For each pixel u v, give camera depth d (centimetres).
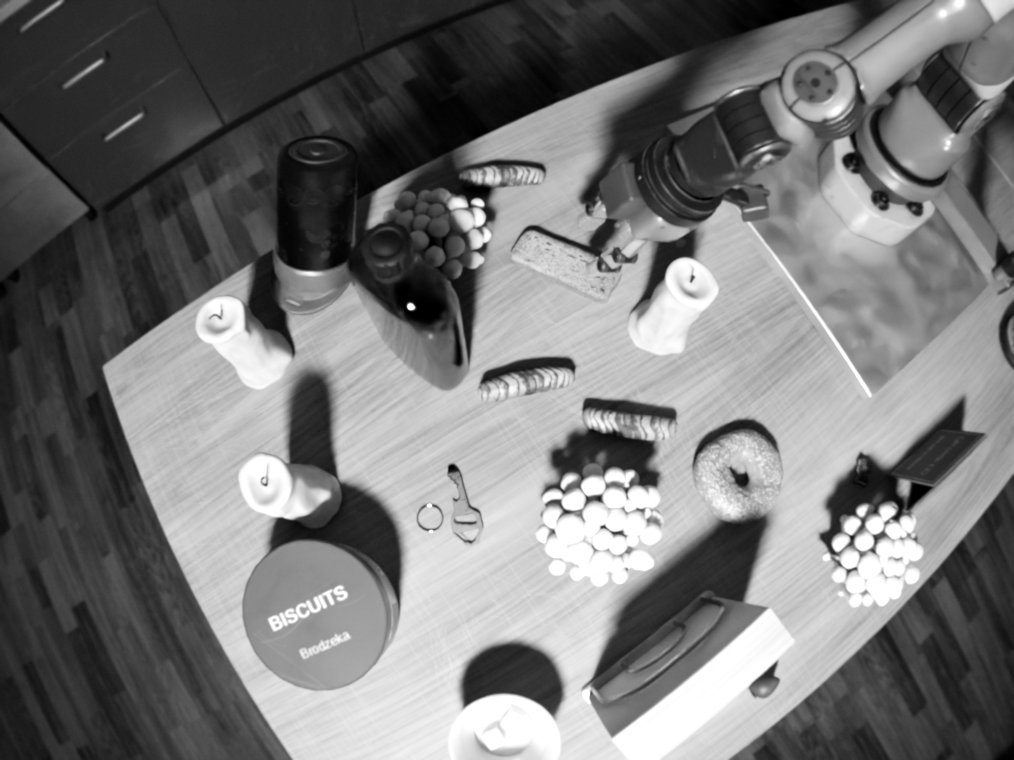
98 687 122.4
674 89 66.5
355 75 177.0
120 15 102.4
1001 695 130.3
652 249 60.1
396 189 60.8
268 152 167.6
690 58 68.3
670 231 42.9
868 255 59.5
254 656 47.7
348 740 46.1
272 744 123.2
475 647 49.2
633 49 184.8
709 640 41.4
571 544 45.1
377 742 46.3
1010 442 56.4
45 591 128.2
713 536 52.6
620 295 58.5
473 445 54.0
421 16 166.3
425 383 55.3
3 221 125.6
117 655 125.7
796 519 53.3
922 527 53.4
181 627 129.7
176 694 124.5
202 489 51.6
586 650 49.5
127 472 139.6
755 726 47.7
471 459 53.7
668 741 36.0
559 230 60.2
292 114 171.9
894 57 26.6
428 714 47.3
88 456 139.9
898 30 25.8
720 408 55.9
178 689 125.0
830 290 58.0
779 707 48.3
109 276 154.7
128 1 100.7
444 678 48.3
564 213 60.7
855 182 56.8
